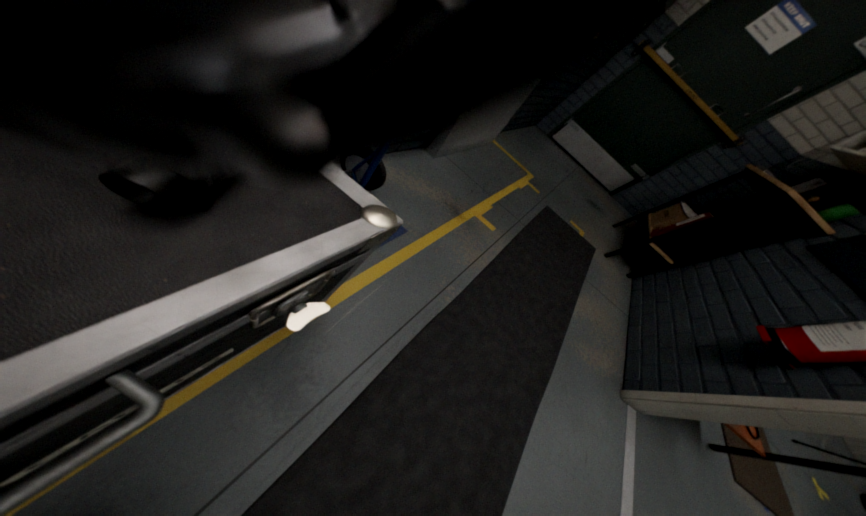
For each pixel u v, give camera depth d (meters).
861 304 0.937
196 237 0.174
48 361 0.118
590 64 2.002
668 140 2.403
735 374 0.984
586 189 2.574
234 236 0.187
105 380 0.144
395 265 0.911
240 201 0.202
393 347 0.758
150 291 0.149
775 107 1.989
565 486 0.811
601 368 1.214
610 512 0.846
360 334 0.728
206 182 0.165
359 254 0.305
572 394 1.031
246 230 0.193
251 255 0.186
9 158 0.147
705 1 1.830
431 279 0.963
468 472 0.683
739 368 0.993
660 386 1.118
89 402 0.165
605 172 2.814
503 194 1.607
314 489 0.521
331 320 0.708
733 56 1.926
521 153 2.149
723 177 2.392
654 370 1.201
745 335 1.090
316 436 0.568
